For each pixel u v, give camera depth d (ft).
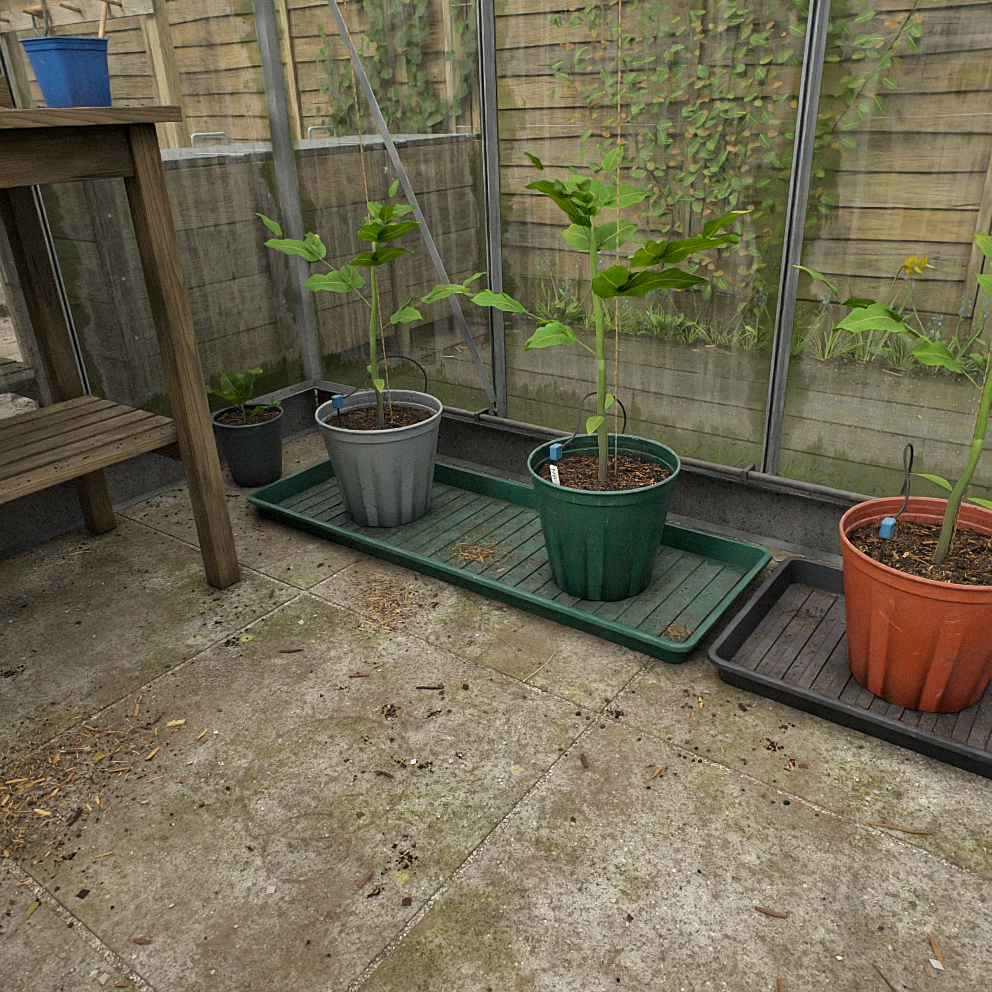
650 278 4.221
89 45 3.902
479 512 5.903
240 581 5.177
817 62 4.320
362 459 5.439
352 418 5.838
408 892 3.099
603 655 4.355
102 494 5.770
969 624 3.545
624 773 3.594
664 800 3.450
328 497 6.201
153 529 5.886
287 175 6.732
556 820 3.375
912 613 3.610
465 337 6.222
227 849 3.312
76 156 3.893
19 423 5.023
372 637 4.580
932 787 3.473
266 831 3.385
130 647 4.583
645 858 3.194
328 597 4.968
